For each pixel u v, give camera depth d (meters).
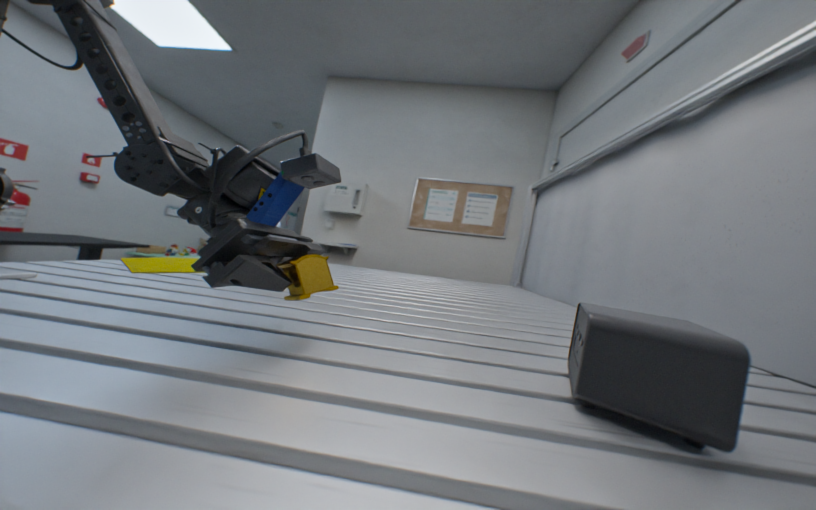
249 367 0.182
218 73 1.931
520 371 0.229
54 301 0.268
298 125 2.660
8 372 0.146
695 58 0.779
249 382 0.165
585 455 0.133
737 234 0.370
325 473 0.114
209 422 0.126
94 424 0.124
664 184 0.505
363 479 0.112
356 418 0.141
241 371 0.175
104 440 0.109
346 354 0.222
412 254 1.716
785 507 0.115
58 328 0.208
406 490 0.111
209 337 0.224
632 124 0.978
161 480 0.095
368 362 0.211
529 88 1.699
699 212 0.431
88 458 0.100
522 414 0.163
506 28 1.283
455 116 1.732
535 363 0.251
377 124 1.770
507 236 1.675
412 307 0.440
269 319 0.290
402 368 0.208
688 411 0.146
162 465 0.101
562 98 1.600
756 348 0.328
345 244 1.679
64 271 0.407
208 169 0.246
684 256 0.444
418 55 1.526
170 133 0.272
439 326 0.342
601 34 1.256
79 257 1.401
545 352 0.287
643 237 0.523
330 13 1.314
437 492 0.110
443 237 1.705
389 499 0.098
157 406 0.133
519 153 1.691
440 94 1.746
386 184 1.748
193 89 2.197
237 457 0.118
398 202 1.737
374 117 1.774
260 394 0.153
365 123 1.777
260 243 0.213
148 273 0.472
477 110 1.723
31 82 1.609
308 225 1.777
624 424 0.165
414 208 1.715
